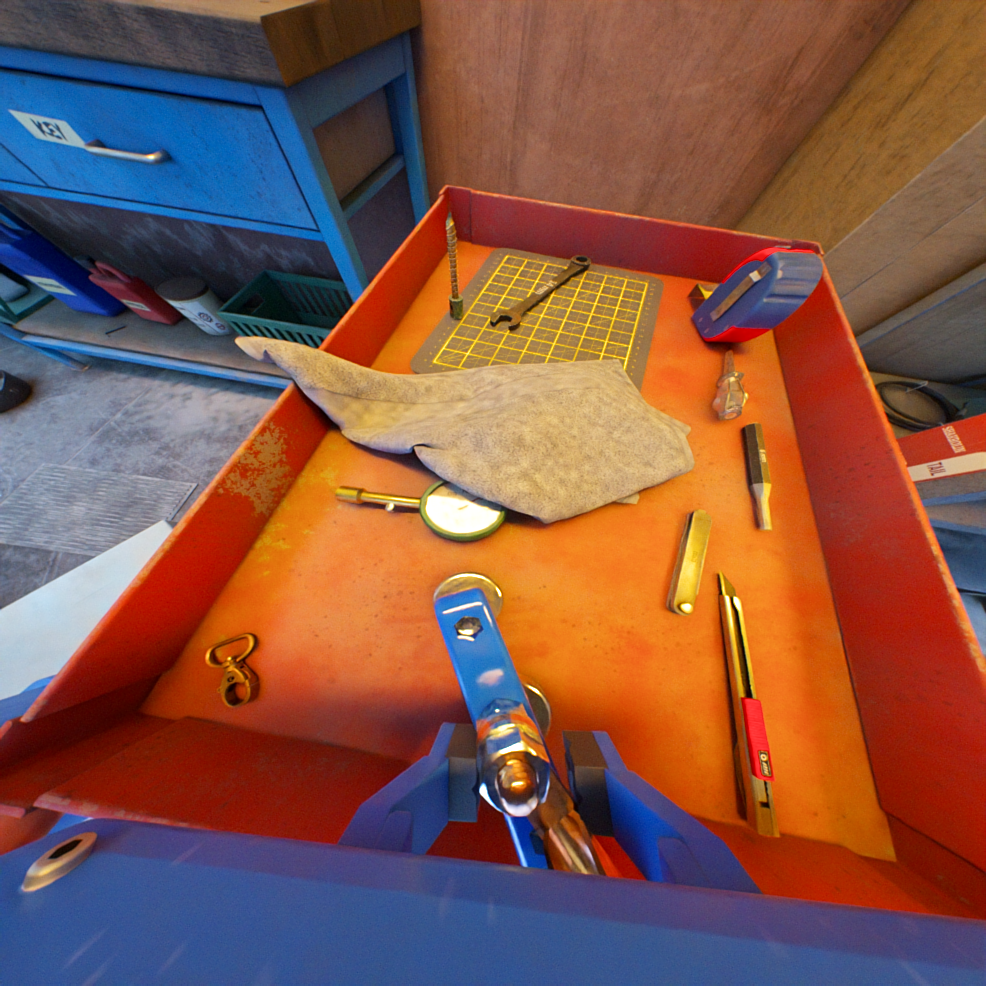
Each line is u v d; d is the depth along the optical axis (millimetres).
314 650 140
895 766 126
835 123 425
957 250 347
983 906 101
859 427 177
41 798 84
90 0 255
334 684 135
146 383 1080
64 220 876
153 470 934
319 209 399
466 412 188
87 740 109
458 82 489
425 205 634
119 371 1097
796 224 440
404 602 151
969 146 274
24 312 1048
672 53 428
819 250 249
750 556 173
